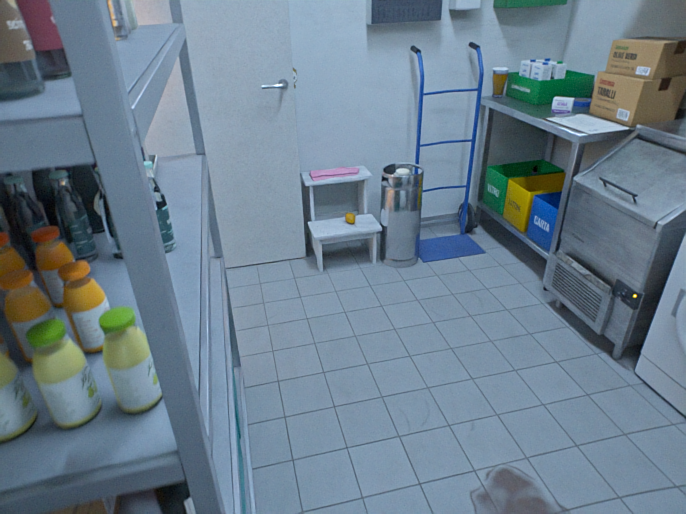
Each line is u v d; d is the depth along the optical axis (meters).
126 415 0.602
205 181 1.329
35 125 0.348
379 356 2.161
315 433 1.805
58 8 0.317
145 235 0.405
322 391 1.988
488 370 2.065
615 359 2.098
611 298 1.999
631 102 2.162
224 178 2.610
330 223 2.808
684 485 1.595
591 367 2.060
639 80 2.108
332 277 2.758
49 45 0.499
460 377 2.033
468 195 3.005
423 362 2.119
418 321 2.374
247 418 1.879
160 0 2.155
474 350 2.178
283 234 2.853
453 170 3.122
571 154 2.221
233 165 2.587
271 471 1.672
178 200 1.212
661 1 2.275
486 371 2.060
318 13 2.497
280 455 1.727
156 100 0.533
